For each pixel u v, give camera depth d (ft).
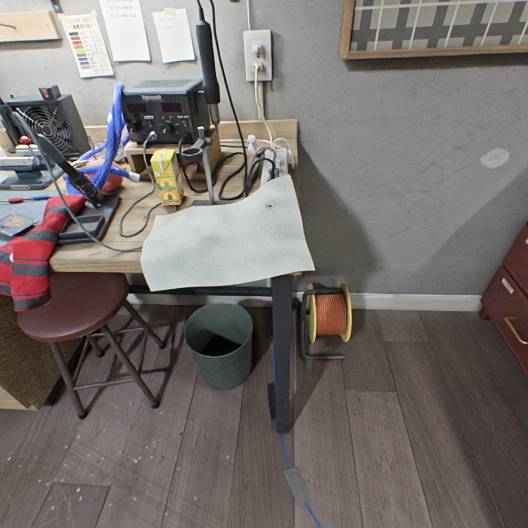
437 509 2.933
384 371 4.027
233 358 3.473
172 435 3.562
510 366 3.984
